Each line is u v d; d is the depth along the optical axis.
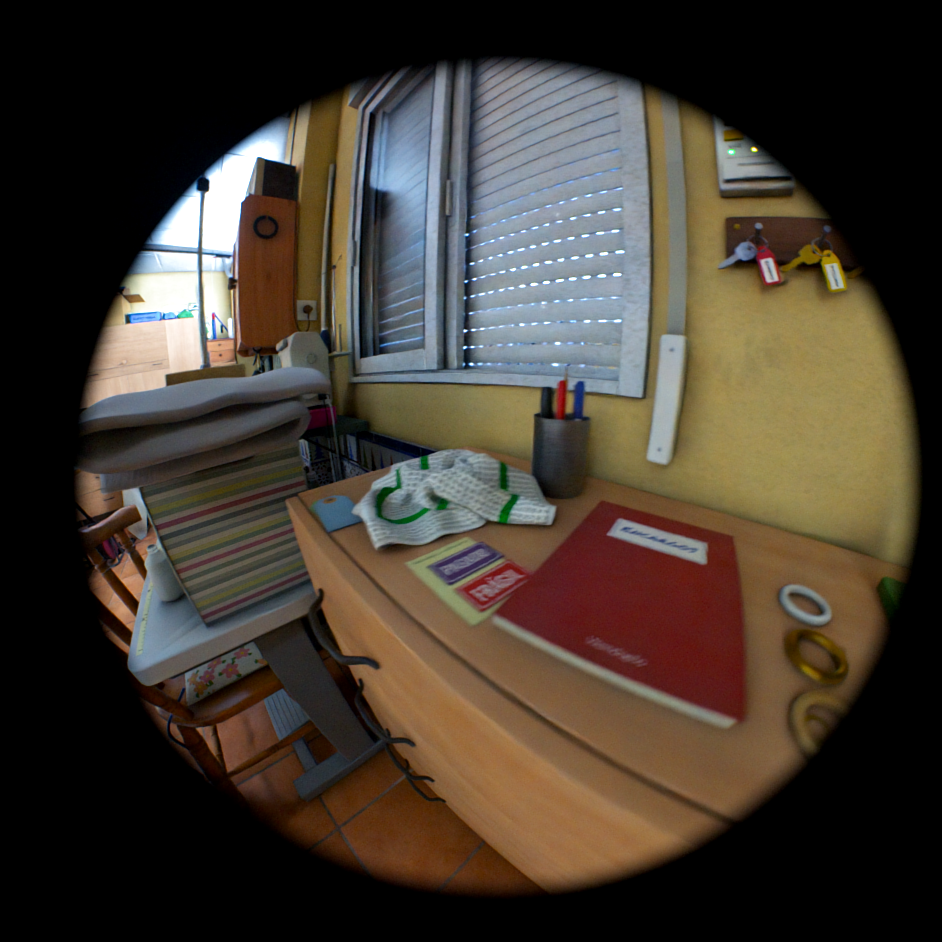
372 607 0.194
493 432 0.605
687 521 0.314
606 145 0.338
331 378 1.125
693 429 0.358
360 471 1.107
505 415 0.573
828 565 0.205
